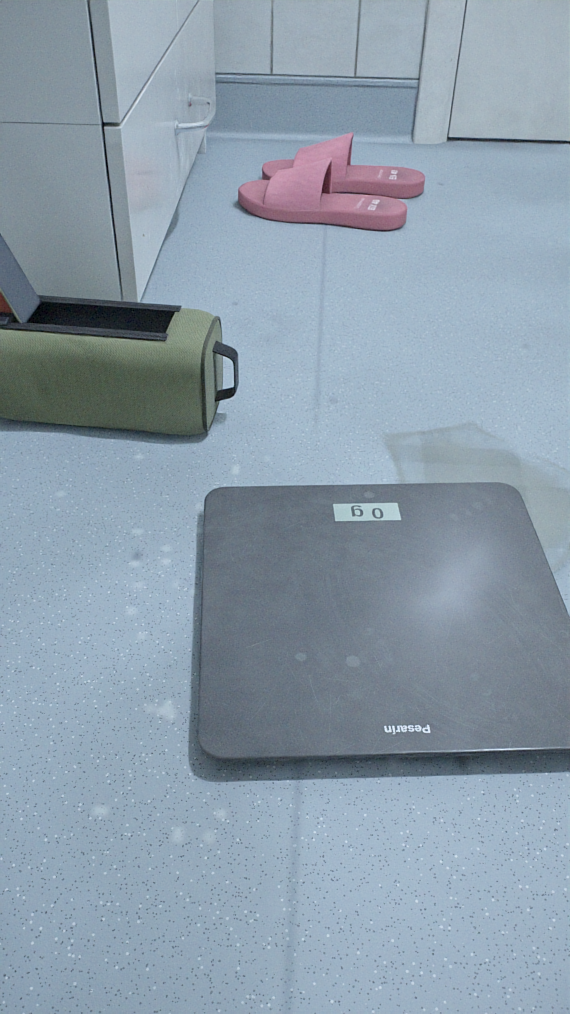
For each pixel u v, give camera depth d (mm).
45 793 607
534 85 1589
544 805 604
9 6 790
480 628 695
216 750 608
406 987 513
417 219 1377
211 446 916
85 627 724
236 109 1644
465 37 1545
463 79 1590
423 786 614
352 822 593
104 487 863
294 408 972
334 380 1016
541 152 1620
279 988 512
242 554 758
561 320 1131
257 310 1144
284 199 1341
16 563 781
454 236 1329
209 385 893
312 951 528
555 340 1092
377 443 923
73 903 549
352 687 650
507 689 650
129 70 878
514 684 653
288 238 1318
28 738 641
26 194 906
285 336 1093
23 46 812
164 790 610
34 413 919
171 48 1100
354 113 1634
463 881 562
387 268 1243
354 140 1659
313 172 1324
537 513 837
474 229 1350
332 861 572
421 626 696
